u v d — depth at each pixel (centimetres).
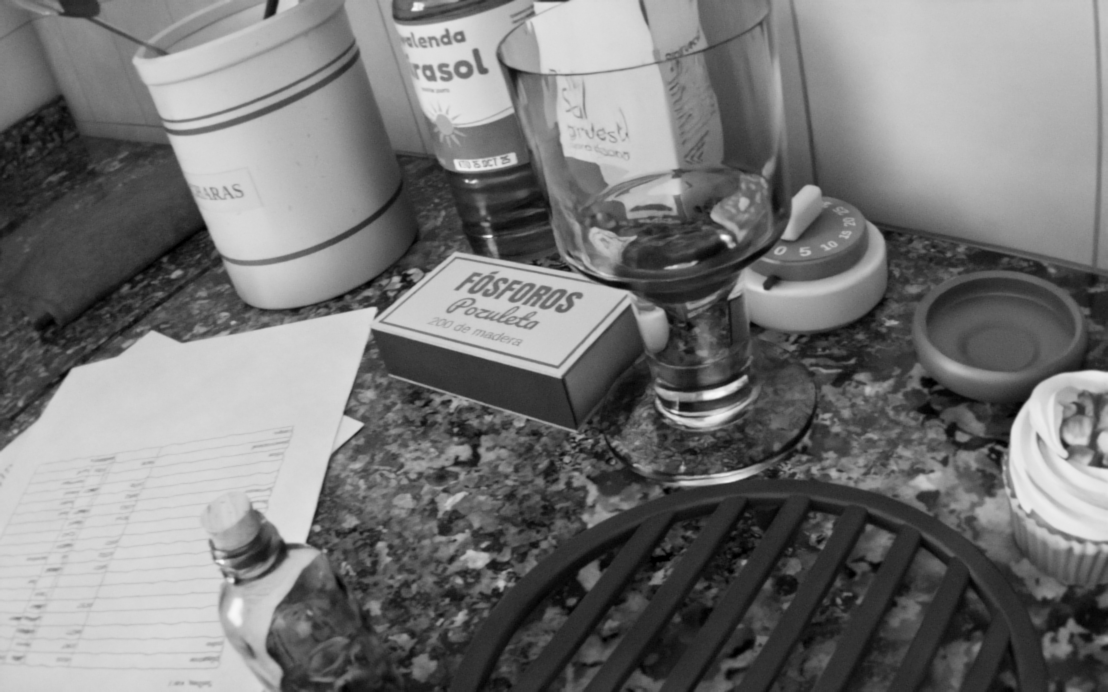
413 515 38.1
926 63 40.1
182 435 46.3
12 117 104.2
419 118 65.9
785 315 40.9
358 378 46.9
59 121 108.0
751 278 41.6
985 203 42.3
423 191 62.8
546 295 43.2
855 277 39.9
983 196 42.1
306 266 52.3
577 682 30.0
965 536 30.6
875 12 40.2
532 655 31.3
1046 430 27.2
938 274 42.6
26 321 68.4
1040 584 28.0
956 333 37.3
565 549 32.4
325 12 47.4
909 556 28.5
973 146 40.9
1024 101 37.8
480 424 41.8
